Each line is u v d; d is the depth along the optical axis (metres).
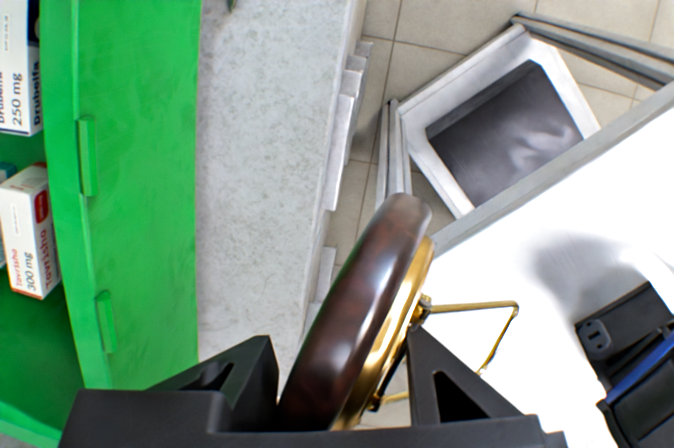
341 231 1.465
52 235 0.435
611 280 0.482
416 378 0.119
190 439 0.082
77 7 0.207
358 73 0.642
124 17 0.249
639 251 0.466
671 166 0.425
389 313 0.115
